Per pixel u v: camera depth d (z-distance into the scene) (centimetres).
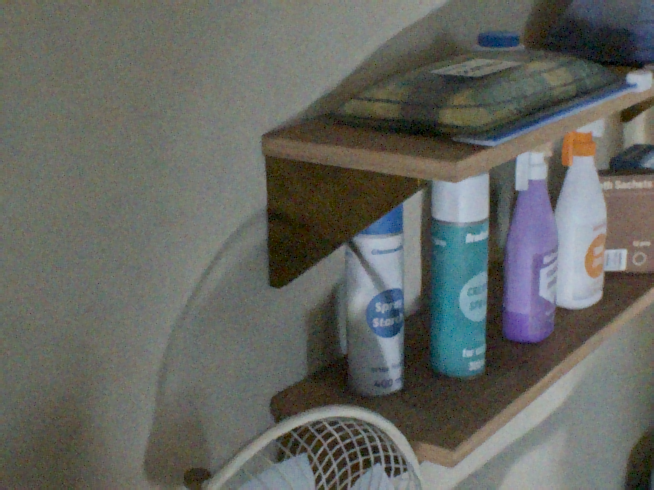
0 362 96.5
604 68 140.3
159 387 113.8
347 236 117.7
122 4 101.4
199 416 119.8
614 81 141.0
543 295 140.4
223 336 120.9
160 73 106.8
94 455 107.7
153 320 111.5
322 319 135.8
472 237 127.2
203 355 118.7
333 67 129.4
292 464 86.2
